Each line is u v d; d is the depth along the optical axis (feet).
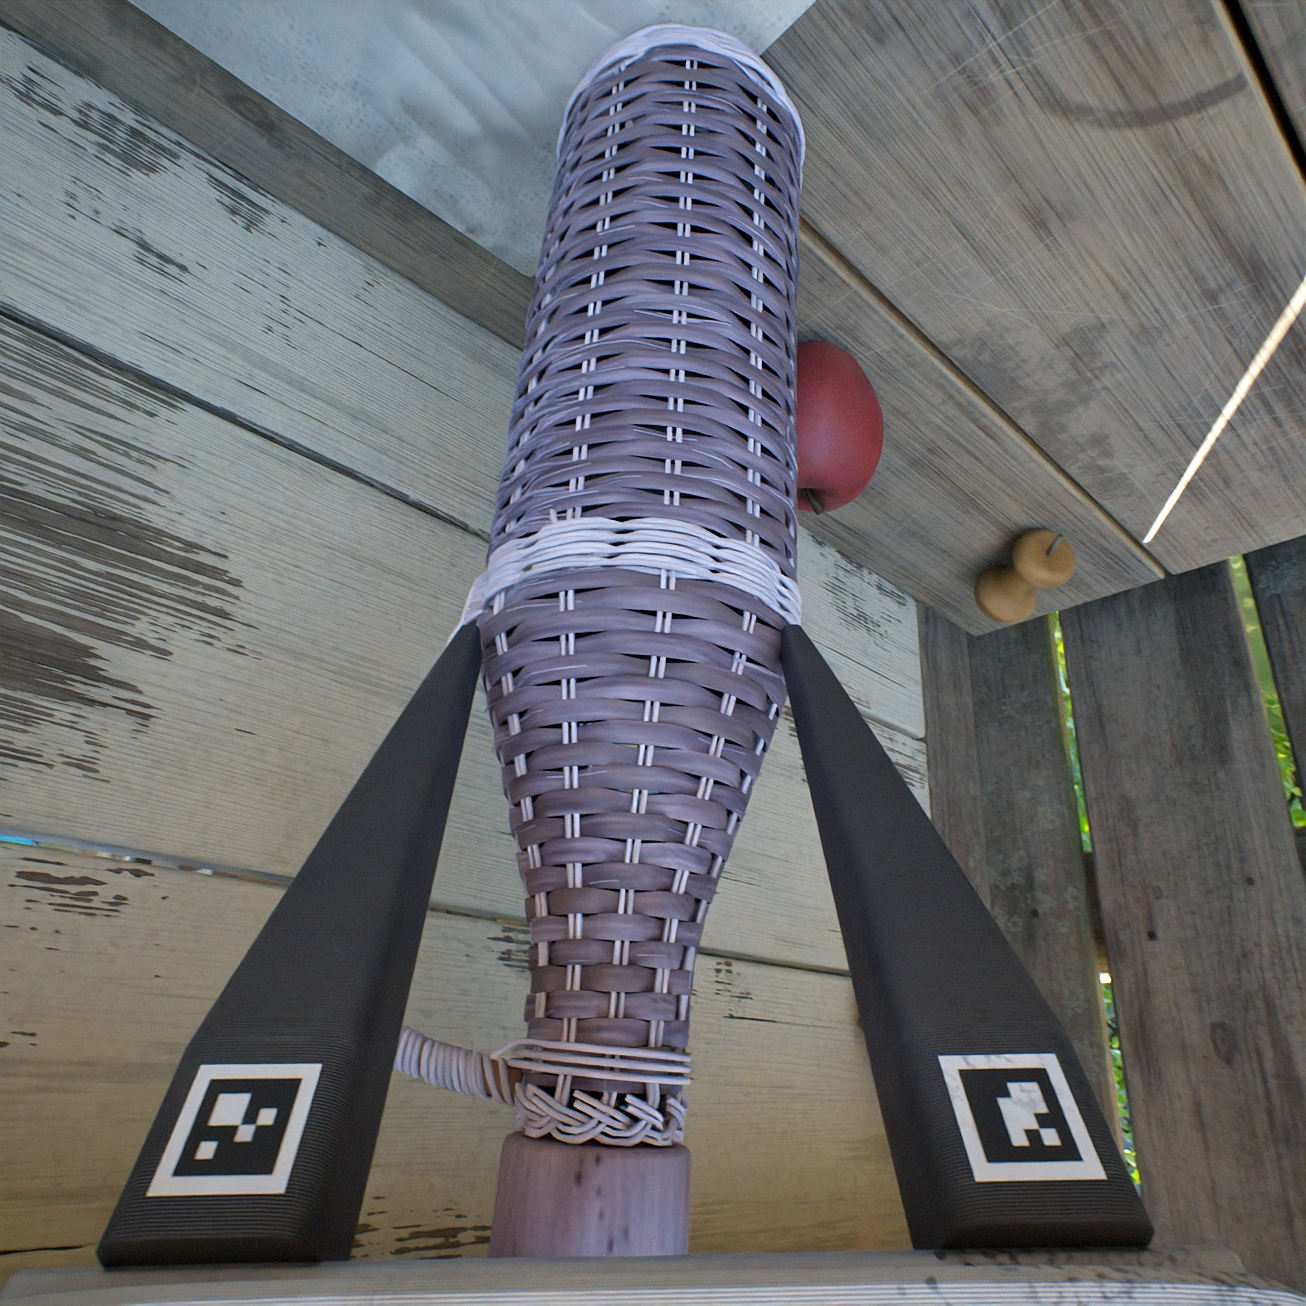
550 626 0.599
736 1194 1.140
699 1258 0.304
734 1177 1.146
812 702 0.553
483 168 1.008
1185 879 1.828
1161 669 1.999
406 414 1.117
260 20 0.874
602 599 0.592
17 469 0.801
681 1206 0.529
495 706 0.641
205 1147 0.313
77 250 0.891
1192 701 1.928
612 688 0.582
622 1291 0.258
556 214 0.806
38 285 0.856
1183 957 1.786
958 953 0.389
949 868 0.433
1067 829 2.042
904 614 1.853
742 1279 0.263
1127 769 1.985
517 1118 0.555
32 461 0.811
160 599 0.856
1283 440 1.359
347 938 0.391
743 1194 1.148
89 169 0.922
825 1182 1.255
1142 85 0.887
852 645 1.683
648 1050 0.543
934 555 1.722
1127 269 1.088
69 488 0.827
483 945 0.992
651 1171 0.517
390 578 1.038
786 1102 1.245
